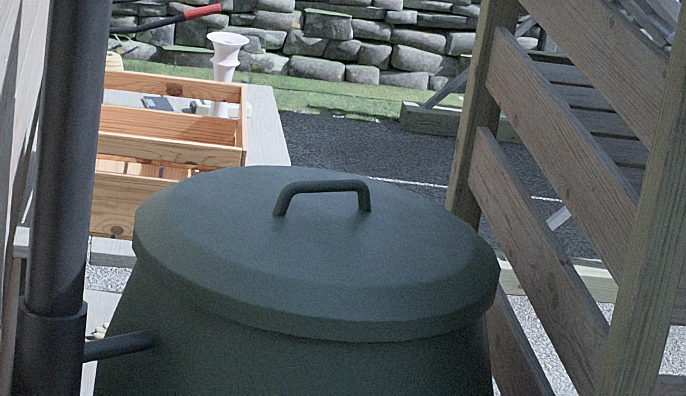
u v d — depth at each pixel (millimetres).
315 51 6840
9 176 2666
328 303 1719
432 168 5962
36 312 1663
